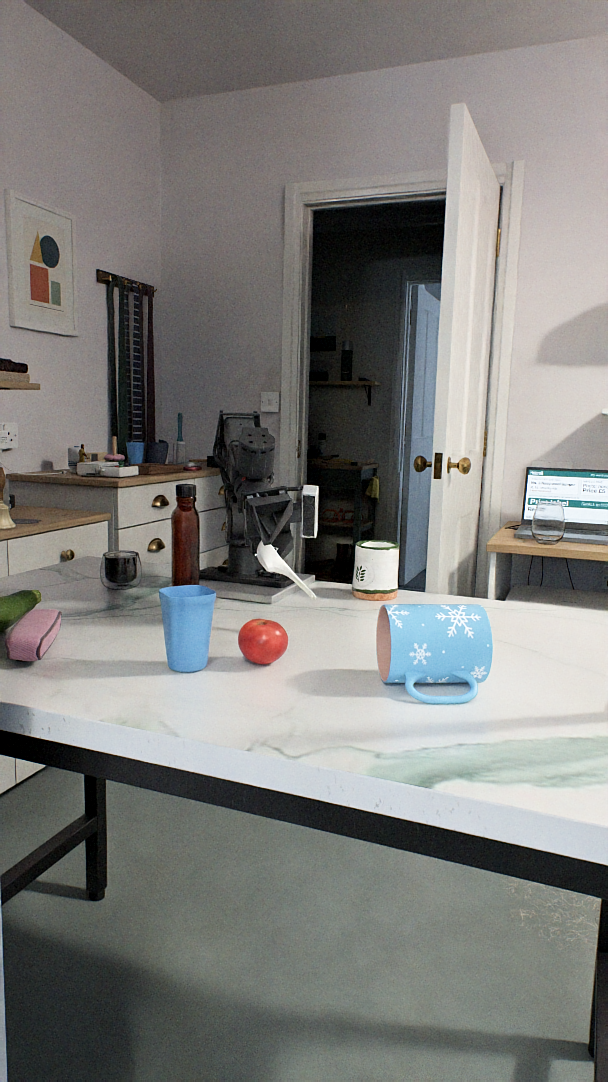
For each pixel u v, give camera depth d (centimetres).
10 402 261.9
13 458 265.4
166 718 79.8
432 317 542.4
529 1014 146.9
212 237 330.7
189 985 152.1
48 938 164.7
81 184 287.4
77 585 140.5
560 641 111.7
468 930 170.4
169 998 148.6
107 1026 141.6
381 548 132.3
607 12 251.9
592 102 270.1
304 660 100.0
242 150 320.2
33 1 253.5
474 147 229.6
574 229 277.7
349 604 130.9
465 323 246.9
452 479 241.2
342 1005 147.9
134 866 191.3
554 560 296.4
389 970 157.5
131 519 252.0
